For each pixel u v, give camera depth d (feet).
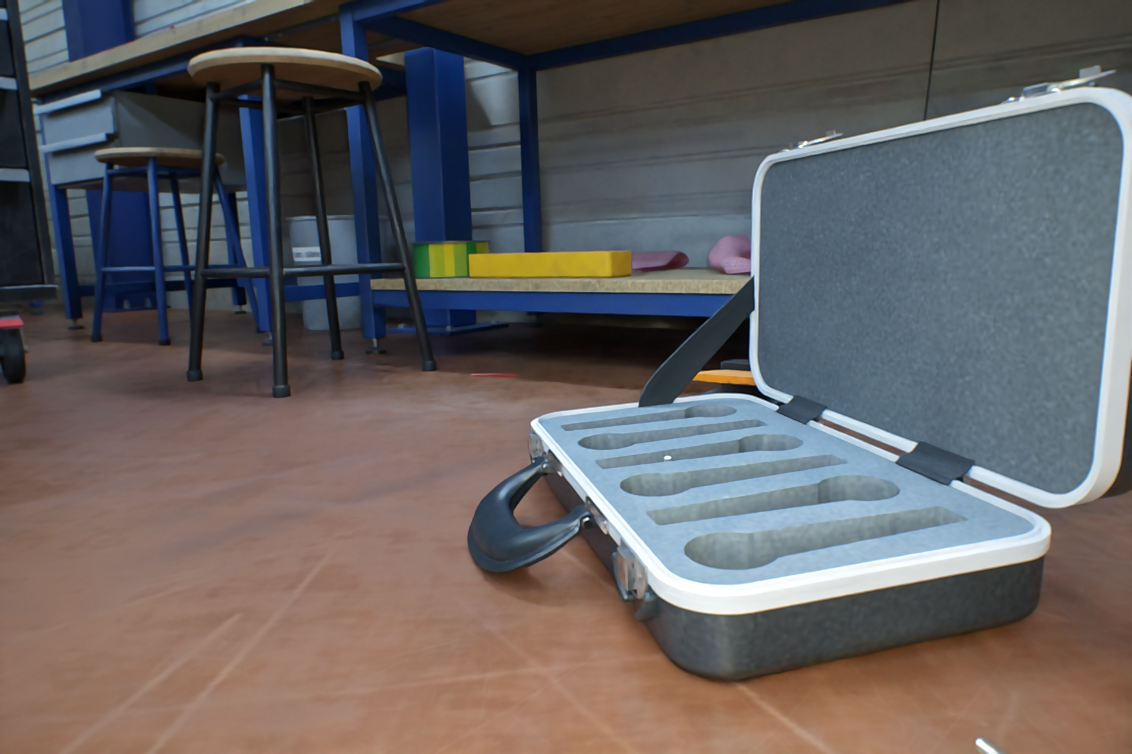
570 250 7.524
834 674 1.358
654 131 6.834
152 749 1.202
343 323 7.680
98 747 1.210
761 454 2.049
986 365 1.696
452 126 7.042
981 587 1.405
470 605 1.659
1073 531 1.980
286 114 9.085
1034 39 5.170
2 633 1.591
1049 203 1.511
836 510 1.632
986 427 1.707
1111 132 1.375
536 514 2.215
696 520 1.726
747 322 6.608
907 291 1.936
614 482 1.890
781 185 2.504
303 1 5.439
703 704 1.280
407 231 8.765
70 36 10.791
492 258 5.282
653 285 4.390
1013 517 1.544
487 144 7.906
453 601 1.680
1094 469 1.433
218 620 1.622
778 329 2.582
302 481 2.600
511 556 1.730
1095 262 1.421
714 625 1.297
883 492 1.813
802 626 1.322
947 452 1.817
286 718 1.272
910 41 5.590
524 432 3.208
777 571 1.365
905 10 5.578
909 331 1.938
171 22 10.706
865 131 5.851
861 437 2.978
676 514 1.710
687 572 1.381
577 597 1.683
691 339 2.661
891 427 2.031
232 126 8.395
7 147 4.703
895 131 1.918
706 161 6.602
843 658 1.409
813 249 2.343
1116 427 1.413
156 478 2.683
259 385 4.552
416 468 2.719
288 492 2.484
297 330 7.805
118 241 11.393
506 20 5.968
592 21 6.057
